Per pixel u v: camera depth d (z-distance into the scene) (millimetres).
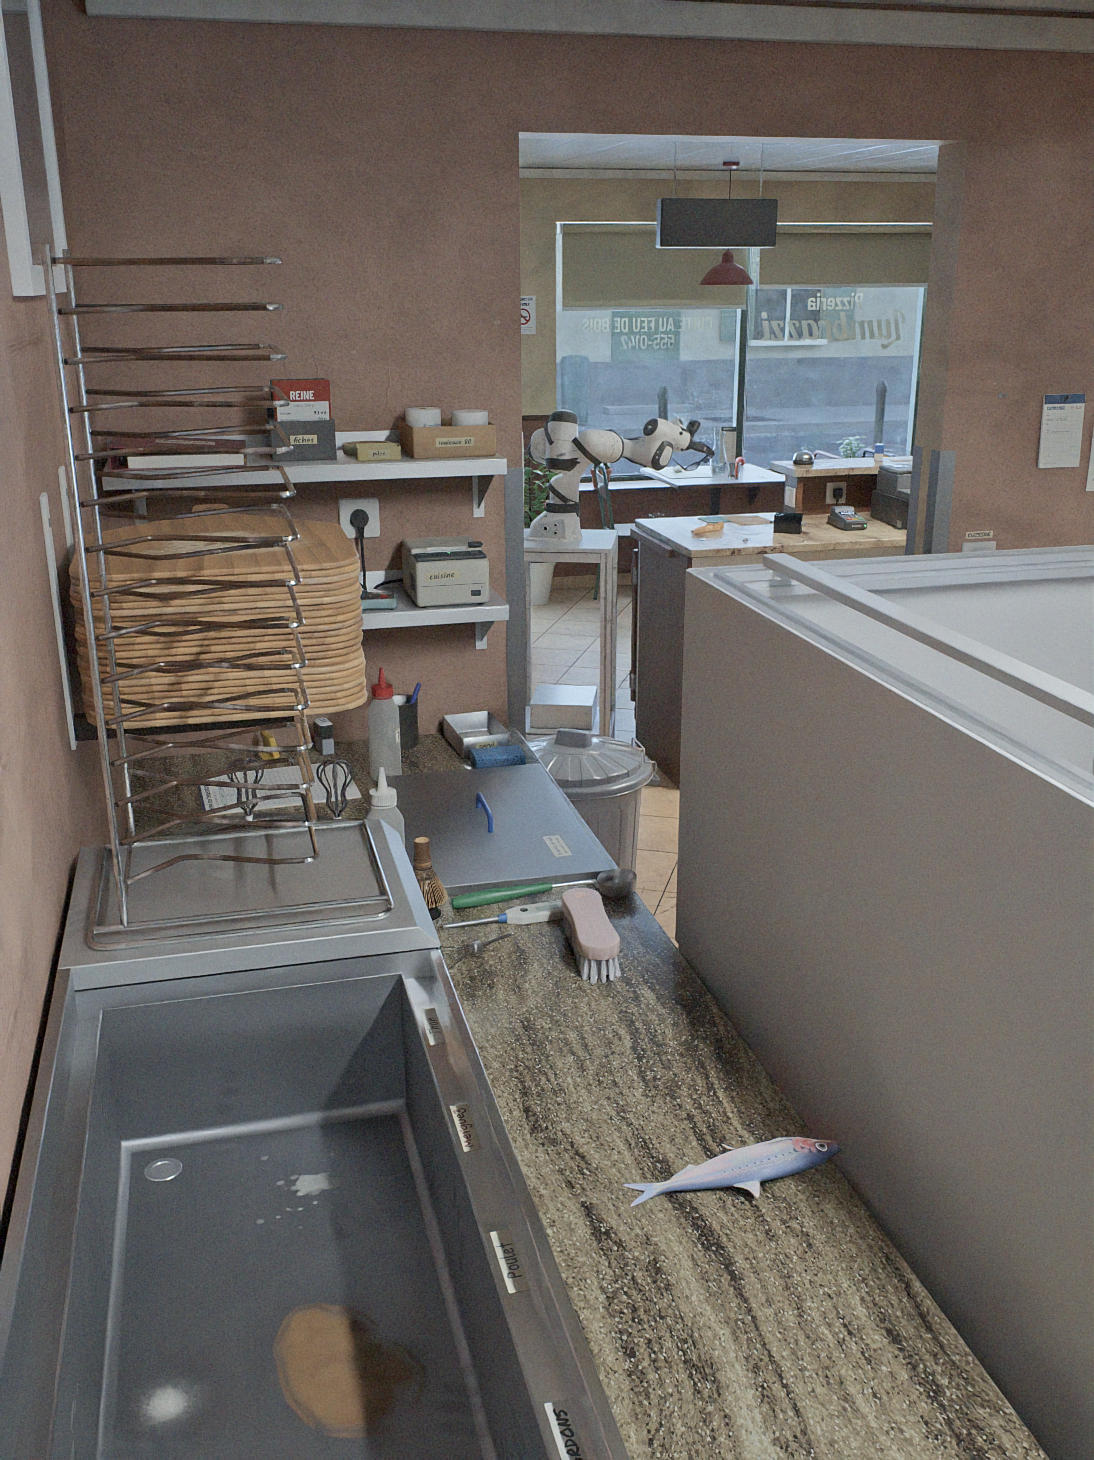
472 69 2594
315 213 2607
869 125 2812
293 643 1711
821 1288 1342
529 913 2097
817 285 8161
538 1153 1551
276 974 1424
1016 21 2780
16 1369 904
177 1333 1178
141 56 2453
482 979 1936
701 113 2722
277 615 1699
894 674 1473
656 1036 1788
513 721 3035
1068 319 3057
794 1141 1508
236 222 2578
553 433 4707
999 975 1262
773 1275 1360
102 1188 1244
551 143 6128
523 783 2630
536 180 7567
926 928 1388
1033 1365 1261
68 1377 952
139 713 1381
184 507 2719
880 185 8048
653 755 5357
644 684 5394
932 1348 1267
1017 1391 1293
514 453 2847
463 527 2870
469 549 2726
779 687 1701
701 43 2680
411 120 2596
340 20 2479
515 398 2811
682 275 7953
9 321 1500
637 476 8375
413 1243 1286
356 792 2627
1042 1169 1219
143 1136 1431
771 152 6645
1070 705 1321
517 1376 940
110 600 1641
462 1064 1289
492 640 2965
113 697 1568
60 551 1810
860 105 2794
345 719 2940
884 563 2033
